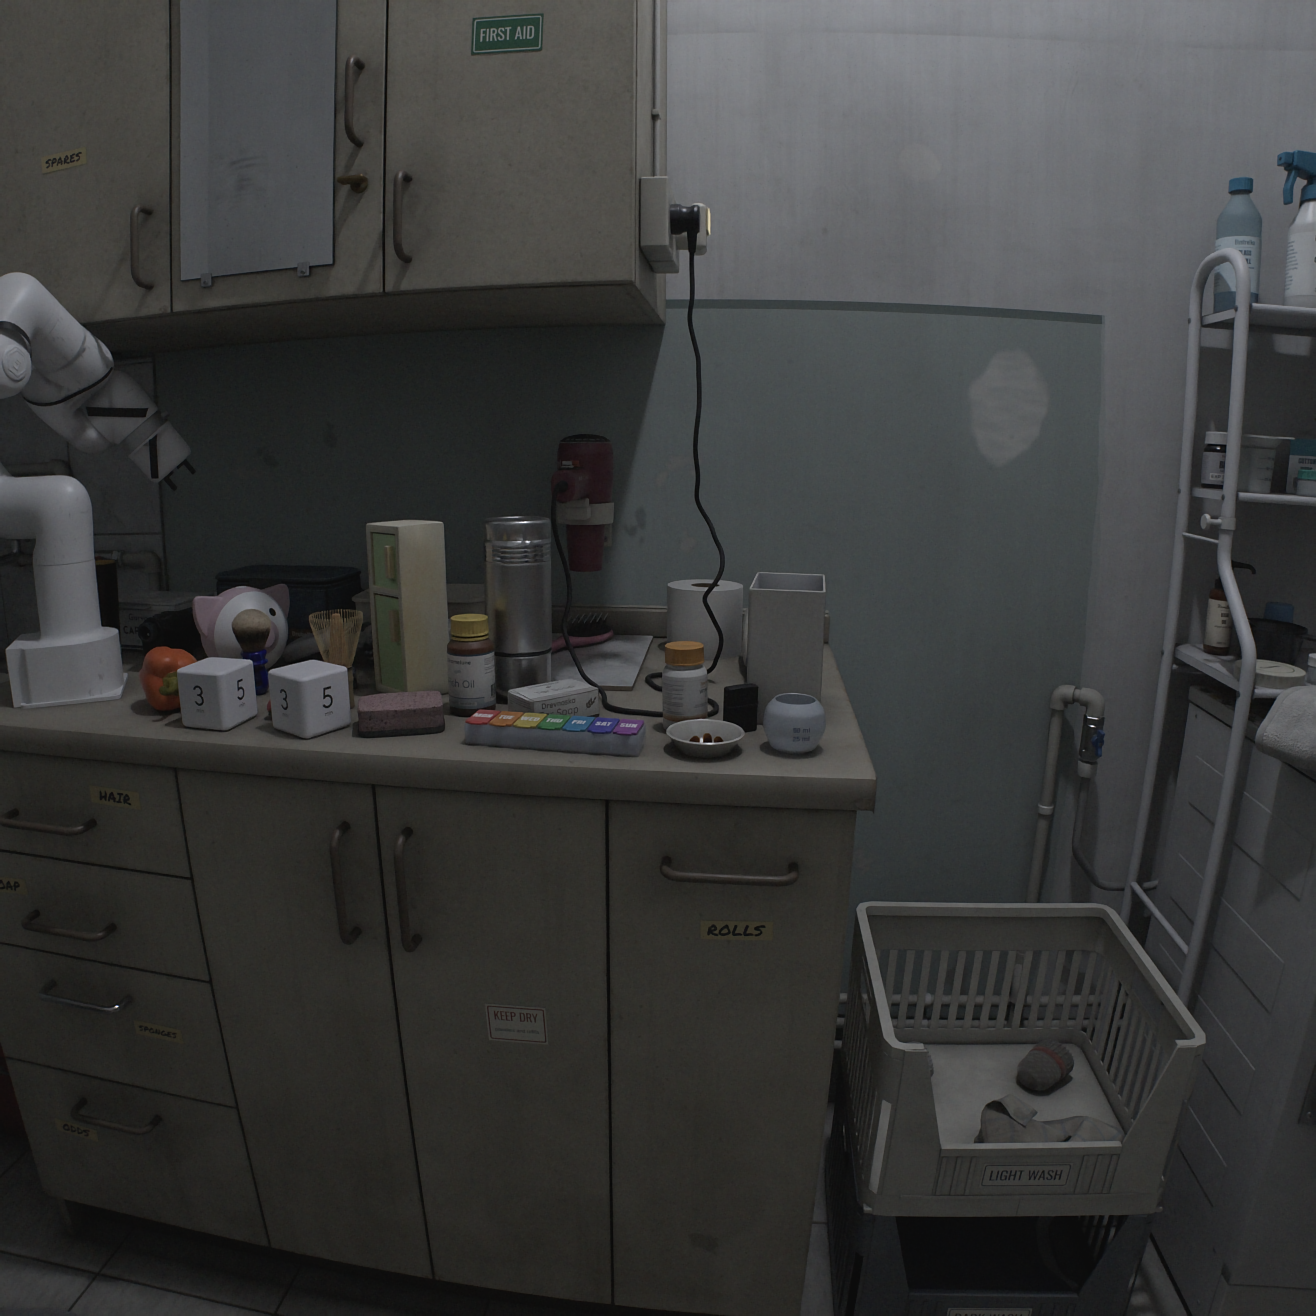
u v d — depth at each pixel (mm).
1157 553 1328
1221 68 1153
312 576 1298
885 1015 1033
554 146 956
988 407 1314
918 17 1195
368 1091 1030
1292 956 959
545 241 981
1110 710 1391
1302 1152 952
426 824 936
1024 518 1344
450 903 953
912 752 1447
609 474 1312
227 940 1006
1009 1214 1005
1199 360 1205
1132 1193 980
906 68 1216
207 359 1445
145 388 1461
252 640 1078
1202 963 1179
